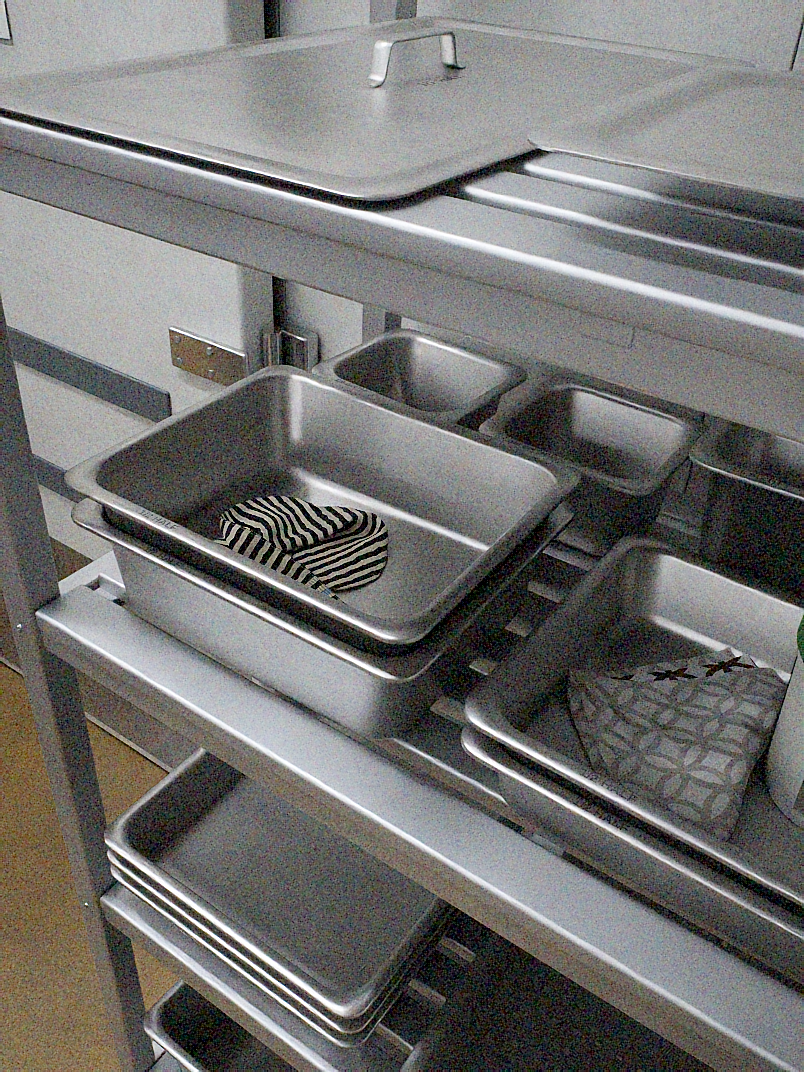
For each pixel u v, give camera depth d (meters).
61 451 1.648
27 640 0.832
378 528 0.849
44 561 0.800
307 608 0.656
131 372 1.434
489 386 1.023
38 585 0.804
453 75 0.685
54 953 1.662
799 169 0.385
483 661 0.792
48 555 0.801
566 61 0.757
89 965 1.648
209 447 0.851
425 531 0.869
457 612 0.678
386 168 0.479
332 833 1.058
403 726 0.697
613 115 0.443
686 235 0.423
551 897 0.607
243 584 0.687
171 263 1.275
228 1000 0.957
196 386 1.361
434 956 1.002
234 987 0.965
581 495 0.870
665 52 0.807
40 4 1.198
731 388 0.370
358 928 0.966
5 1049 1.526
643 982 0.565
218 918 0.897
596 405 0.970
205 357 1.304
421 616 0.619
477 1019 0.941
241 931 0.887
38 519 0.778
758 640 0.742
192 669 0.760
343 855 1.035
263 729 0.712
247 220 0.474
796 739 0.606
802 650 0.582
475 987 0.914
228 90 0.608
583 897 0.608
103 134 0.502
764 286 0.375
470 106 0.602
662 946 0.583
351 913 0.979
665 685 0.724
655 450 0.951
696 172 0.365
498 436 0.884
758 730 0.669
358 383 1.032
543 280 0.393
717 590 0.747
